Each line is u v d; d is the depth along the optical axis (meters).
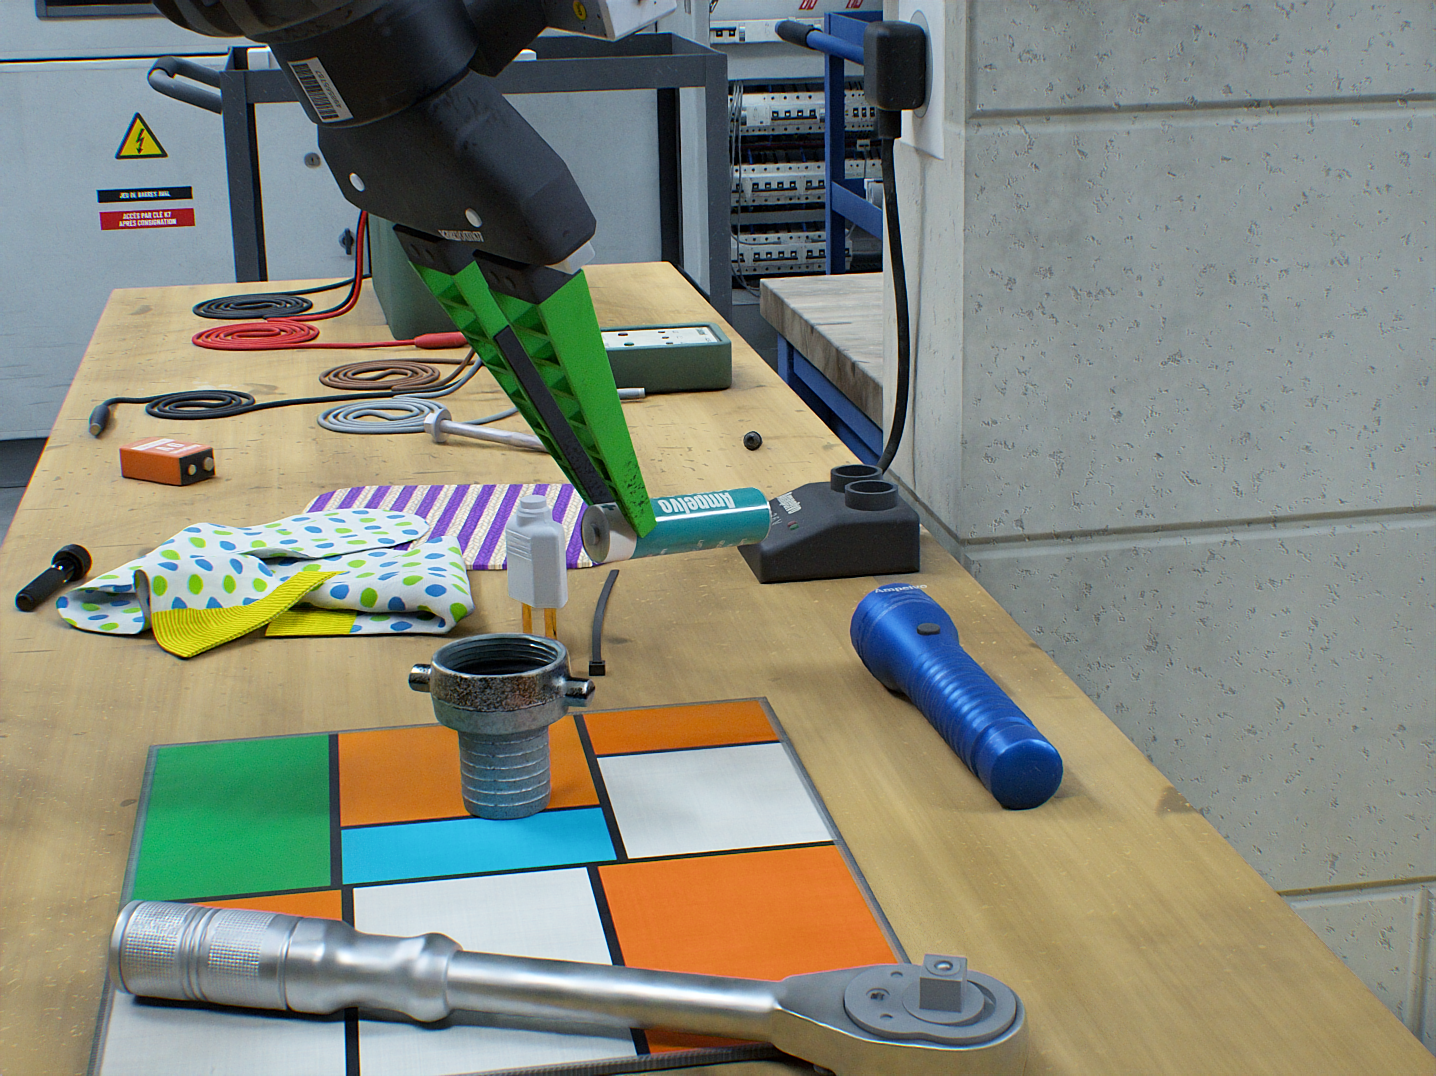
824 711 0.875
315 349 1.559
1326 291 1.074
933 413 1.108
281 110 4.198
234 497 1.193
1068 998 0.651
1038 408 1.064
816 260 4.934
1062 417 1.068
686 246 4.426
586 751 0.831
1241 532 1.101
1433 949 1.187
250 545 1.078
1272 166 1.053
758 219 4.937
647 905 0.707
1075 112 1.029
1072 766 0.818
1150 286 1.058
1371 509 1.110
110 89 4.134
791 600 1.008
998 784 0.775
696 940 0.683
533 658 0.789
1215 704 1.124
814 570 1.031
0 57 4.084
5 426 4.265
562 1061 0.615
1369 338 1.085
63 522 1.153
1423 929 1.182
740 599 1.011
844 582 1.032
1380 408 1.096
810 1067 0.617
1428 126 1.061
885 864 0.741
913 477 1.155
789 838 0.753
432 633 0.969
